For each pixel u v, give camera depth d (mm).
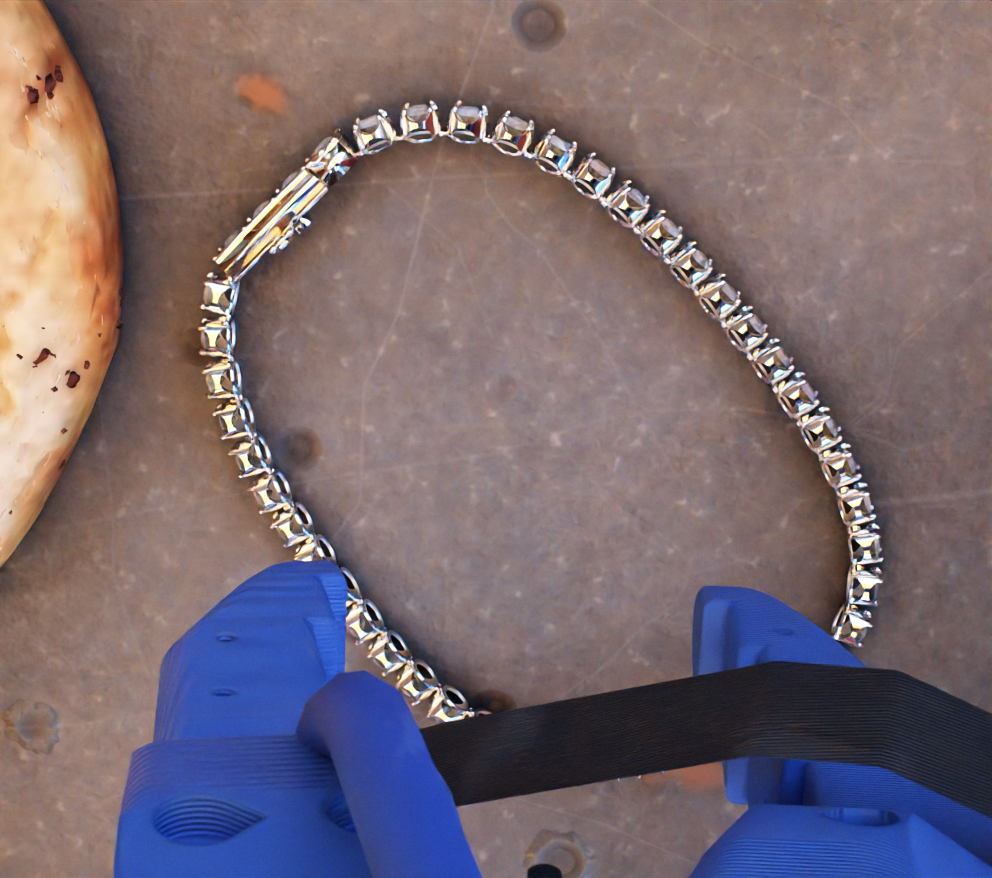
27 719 265
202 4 239
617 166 241
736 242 243
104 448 255
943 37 235
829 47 236
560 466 252
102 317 240
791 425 249
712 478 251
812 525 252
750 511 252
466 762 177
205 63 241
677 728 172
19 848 271
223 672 207
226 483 255
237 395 247
